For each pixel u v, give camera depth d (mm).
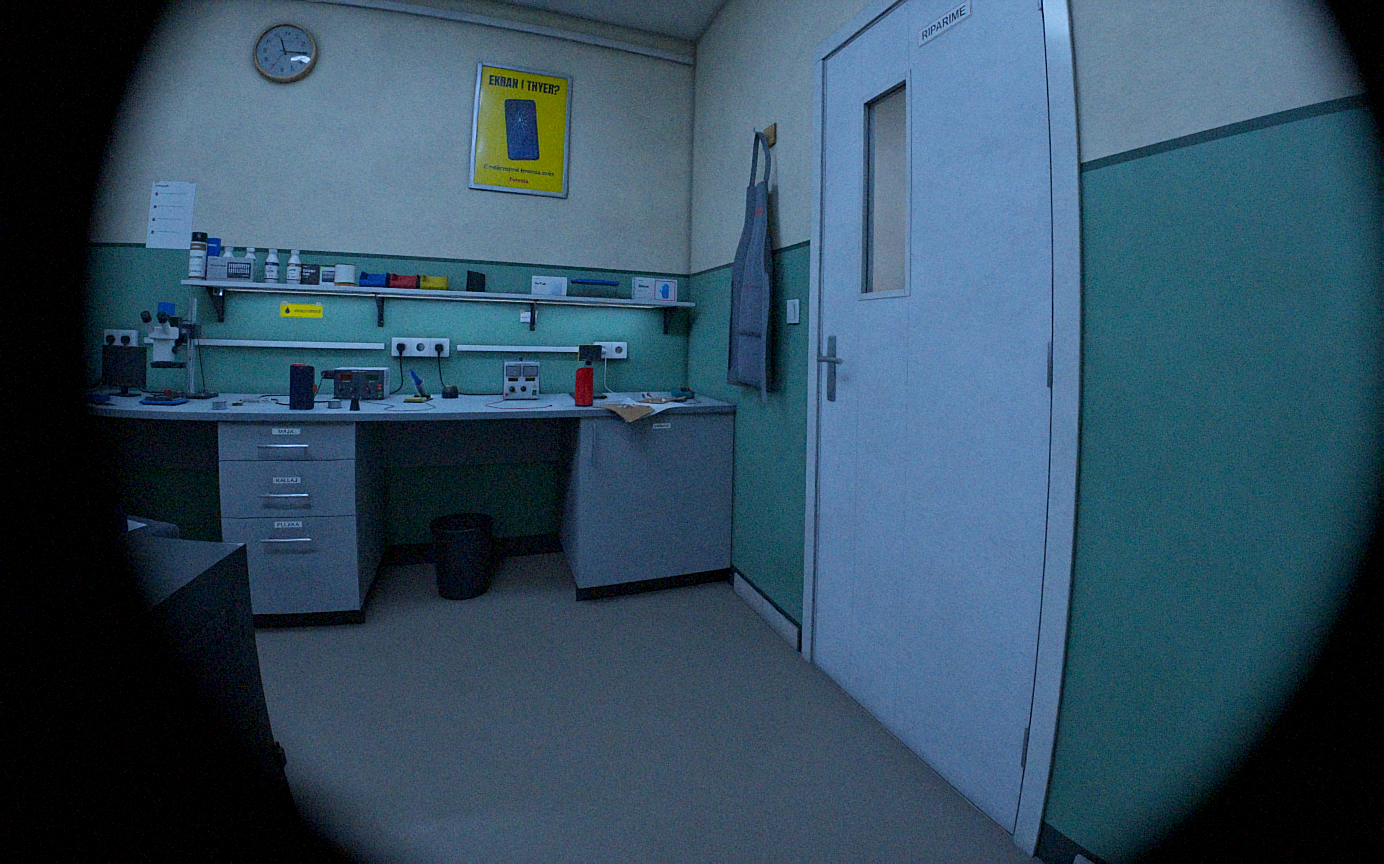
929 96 1467
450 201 2664
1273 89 751
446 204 2657
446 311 2653
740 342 2249
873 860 1069
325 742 1294
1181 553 869
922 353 1469
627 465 2338
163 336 1776
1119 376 993
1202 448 852
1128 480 966
